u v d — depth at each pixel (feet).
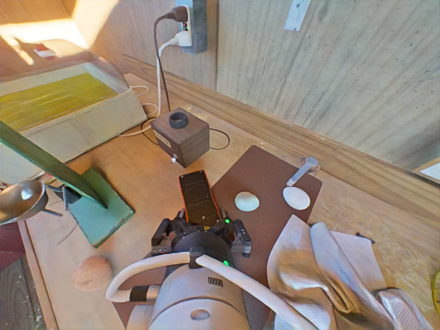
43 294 0.714
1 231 2.538
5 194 0.496
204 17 1.084
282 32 0.867
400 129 0.788
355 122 0.898
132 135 1.466
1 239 2.599
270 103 1.191
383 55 0.677
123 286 0.727
